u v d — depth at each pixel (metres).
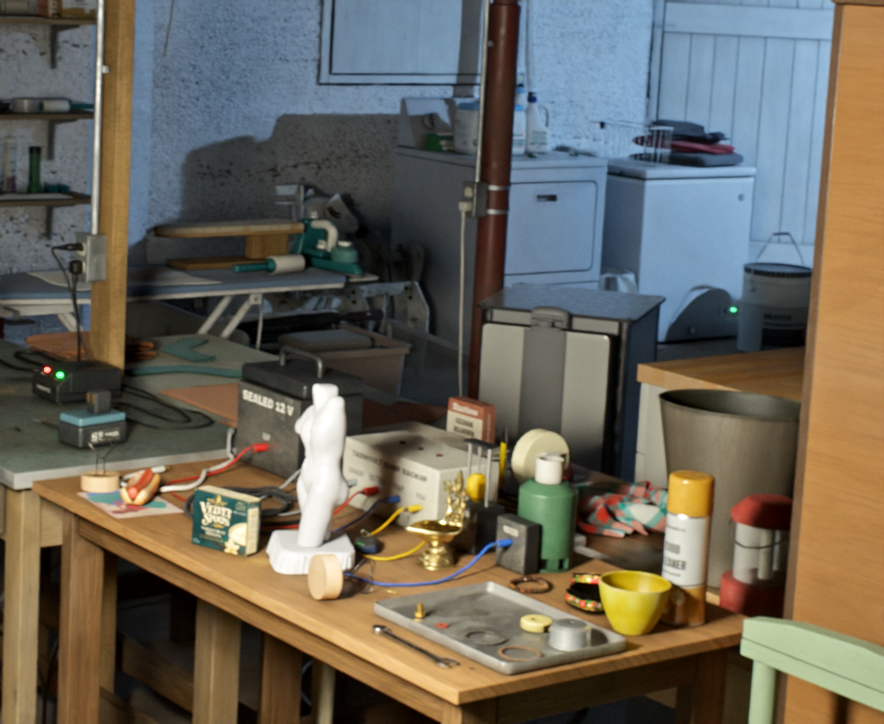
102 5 4.430
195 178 9.489
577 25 10.661
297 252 6.109
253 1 9.527
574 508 3.253
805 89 10.867
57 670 4.626
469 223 9.237
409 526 3.238
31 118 7.717
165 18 9.277
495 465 3.449
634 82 10.950
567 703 2.878
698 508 2.983
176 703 4.631
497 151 6.084
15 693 3.819
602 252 10.131
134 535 3.370
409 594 3.104
